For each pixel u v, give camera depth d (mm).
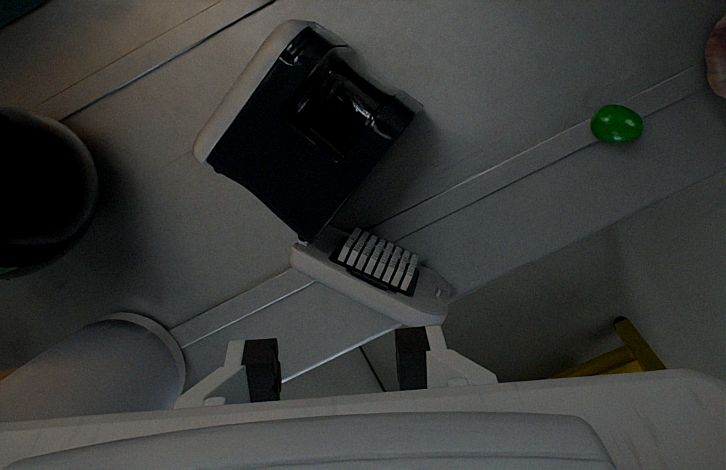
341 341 493
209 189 475
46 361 400
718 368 1369
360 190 471
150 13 453
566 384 204
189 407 218
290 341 495
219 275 487
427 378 243
